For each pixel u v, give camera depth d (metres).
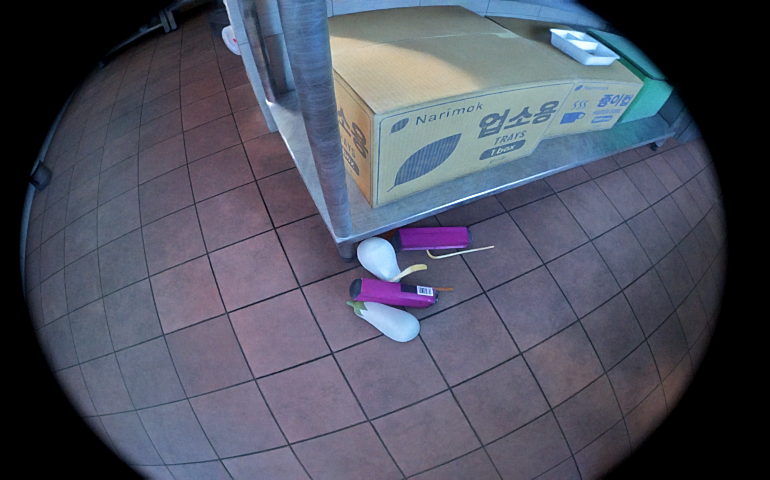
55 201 0.908
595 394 0.667
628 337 0.729
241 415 0.654
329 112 0.309
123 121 1.075
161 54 1.338
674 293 0.779
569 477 0.561
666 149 1.063
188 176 0.930
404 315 0.698
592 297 0.781
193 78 1.172
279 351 0.724
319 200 0.686
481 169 0.713
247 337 0.735
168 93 1.134
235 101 1.078
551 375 0.698
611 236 0.860
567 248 0.841
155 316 0.746
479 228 0.861
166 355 0.704
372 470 0.606
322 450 0.626
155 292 0.773
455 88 0.424
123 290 0.771
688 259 0.830
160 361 0.696
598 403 0.656
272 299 0.775
